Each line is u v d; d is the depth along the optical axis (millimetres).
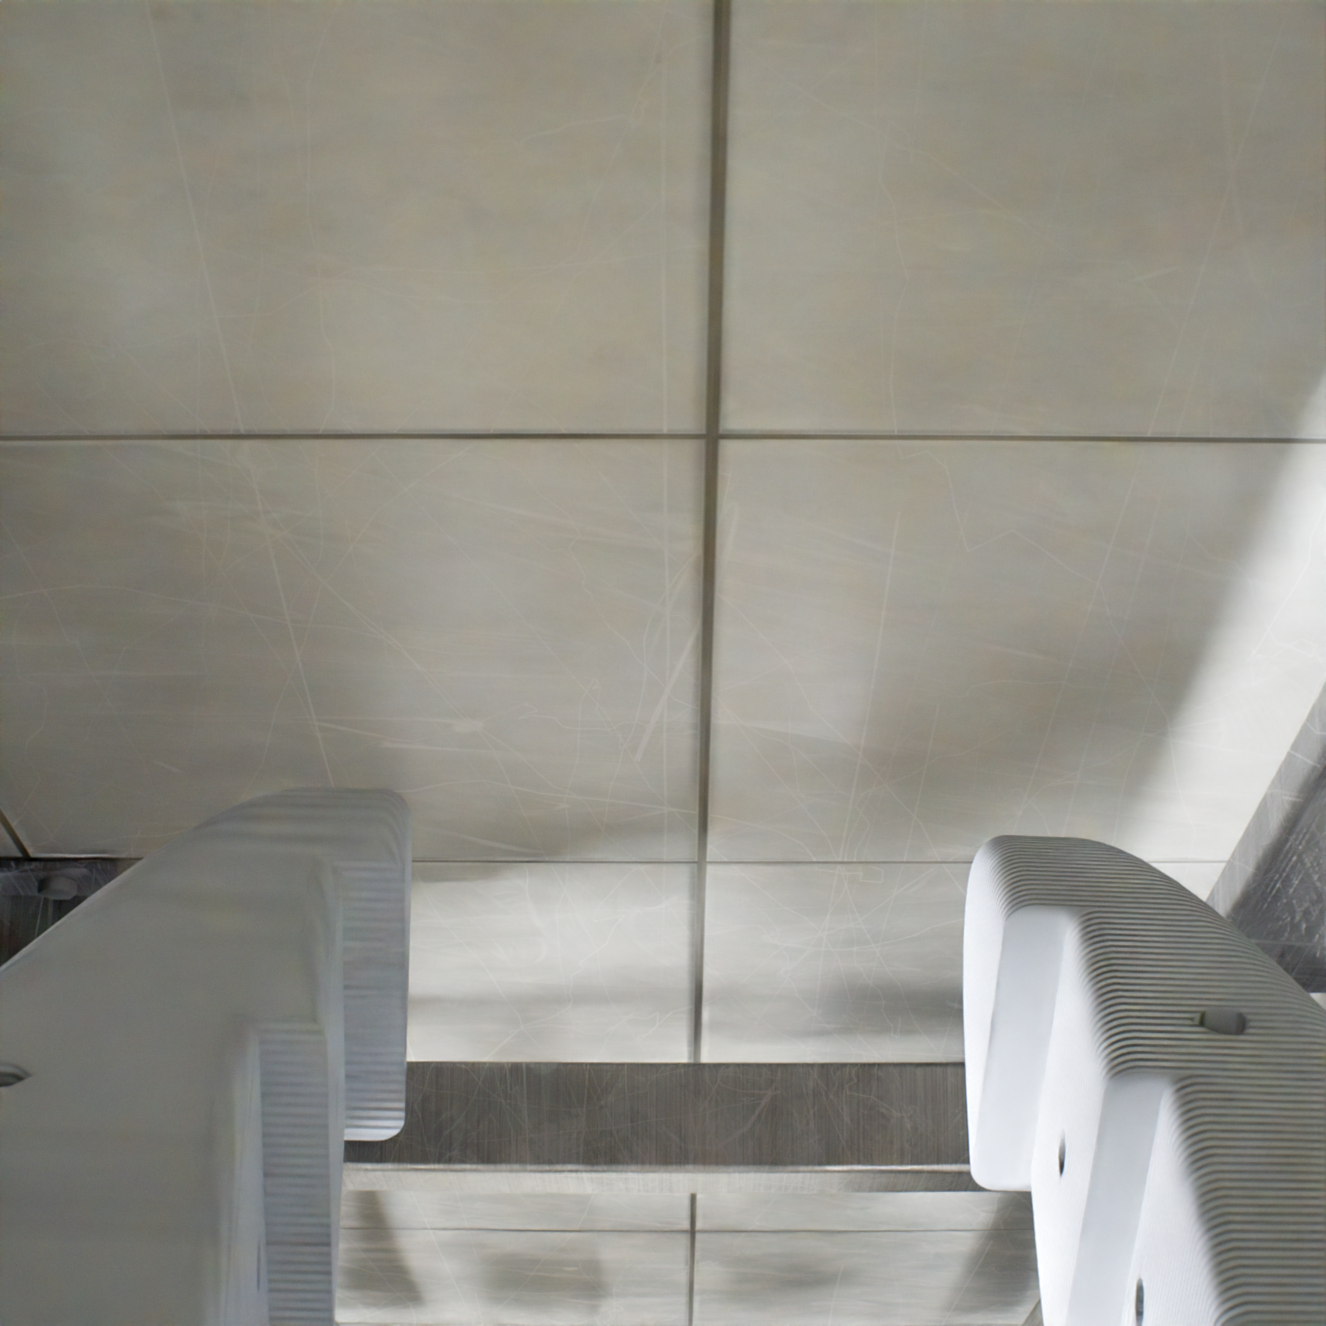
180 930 96
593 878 958
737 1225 1491
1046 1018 103
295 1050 93
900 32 513
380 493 689
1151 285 596
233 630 766
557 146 548
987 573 731
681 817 902
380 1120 107
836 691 805
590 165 554
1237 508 695
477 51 518
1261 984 97
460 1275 1628
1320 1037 94
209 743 843
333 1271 99
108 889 99
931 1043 1153
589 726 830
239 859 101
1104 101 532
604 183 560
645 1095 1057
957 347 621
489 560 724
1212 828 912
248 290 599
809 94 531
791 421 654
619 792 881
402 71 524
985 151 549
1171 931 100
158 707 817
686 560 724
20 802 892
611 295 601
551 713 821
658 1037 1144
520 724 829
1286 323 610
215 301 603
